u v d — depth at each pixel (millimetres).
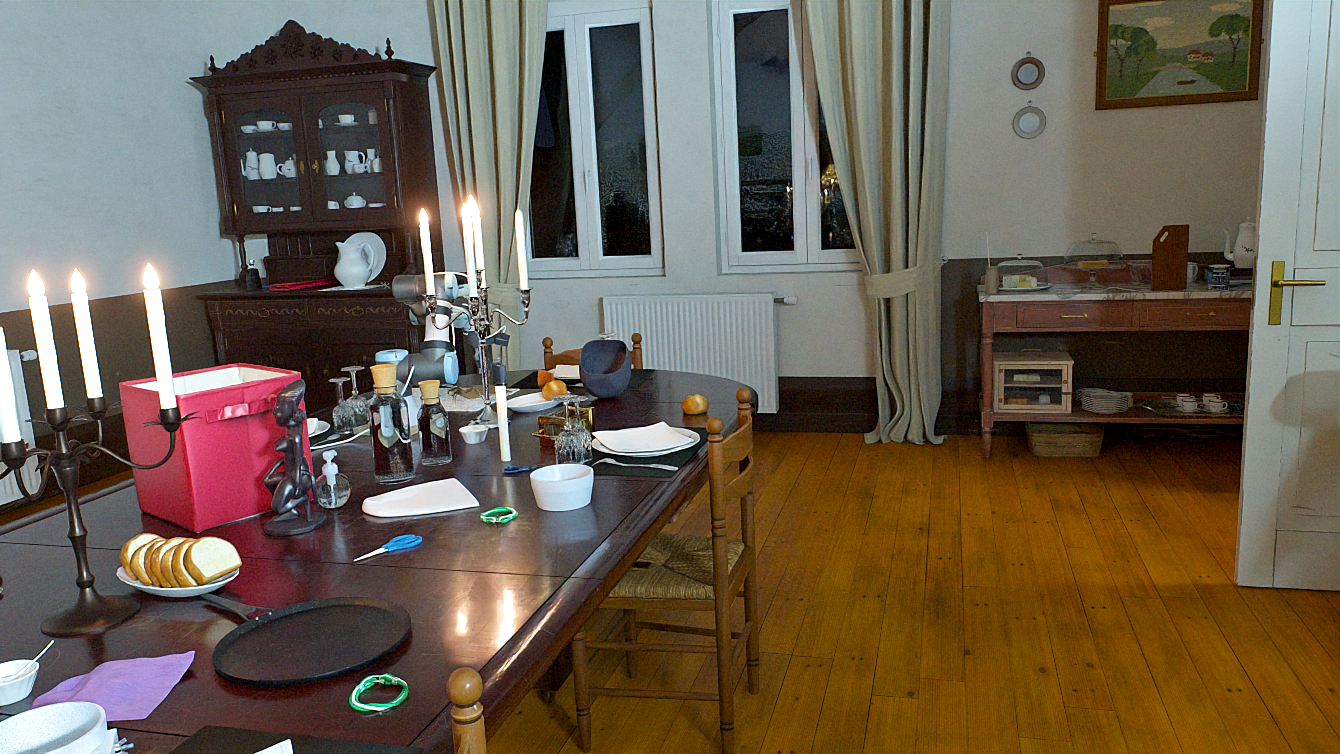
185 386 2192
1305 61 2945
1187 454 4826
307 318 5737
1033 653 2904
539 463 2368
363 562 1769
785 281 5496
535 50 5475
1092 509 4110
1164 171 4897
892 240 5088
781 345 5572
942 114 5044
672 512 2050
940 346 5306
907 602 3295
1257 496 3212
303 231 5773
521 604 1553
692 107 5445
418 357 2734
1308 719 2493
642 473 2234
